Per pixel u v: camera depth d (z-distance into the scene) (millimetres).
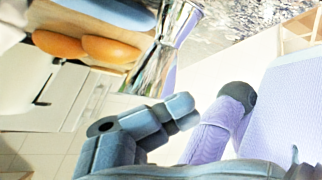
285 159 357
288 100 359
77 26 268
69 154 996
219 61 1581
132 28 224
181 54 394
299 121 321
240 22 215
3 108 436
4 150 869
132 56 331
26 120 637
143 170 78
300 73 366
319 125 286
